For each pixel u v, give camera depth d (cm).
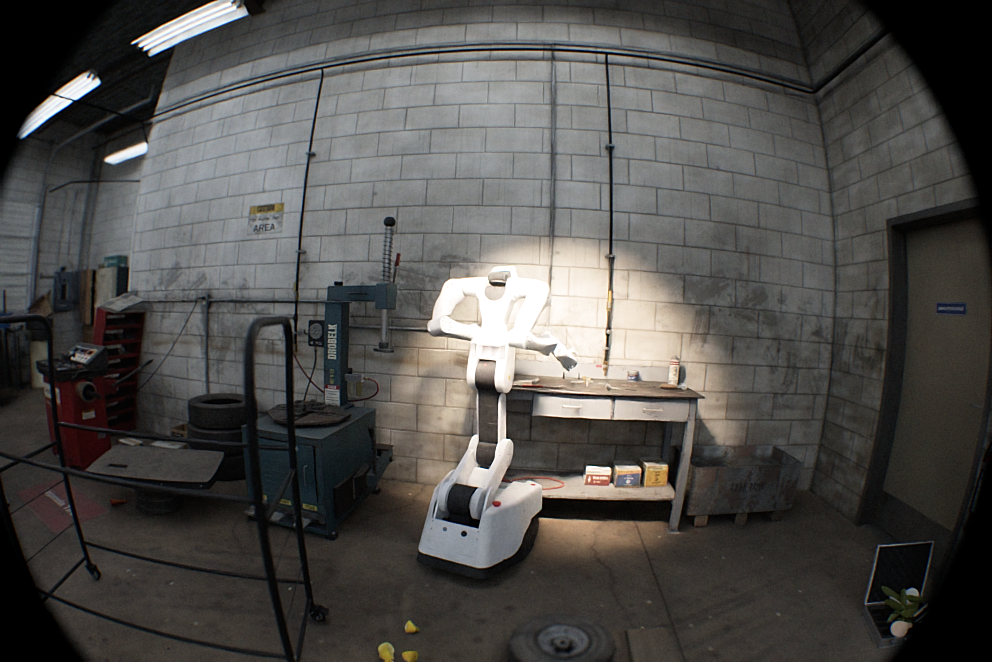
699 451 301.6
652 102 291.1
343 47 316.1
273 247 335.4
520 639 92.7
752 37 271.4
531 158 306.0
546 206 307.5
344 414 264.4
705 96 284.3
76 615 103.9
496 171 309.8
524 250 311.9
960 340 149.3
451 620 171.1
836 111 243.0
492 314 231.7
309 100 323.1
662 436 309.0
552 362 310.1
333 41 316.7
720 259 294.5
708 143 288.1
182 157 343.3
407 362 327.9
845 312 267.5
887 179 197.8
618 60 290.8
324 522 239.1
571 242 307.4
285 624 109.2
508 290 229.3
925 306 184.0
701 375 302.4
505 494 228.3
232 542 209.2
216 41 331.4
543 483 287.8
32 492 180.6
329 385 298.1
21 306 449.1
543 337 233.4
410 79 312.0
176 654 111.5
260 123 330.2
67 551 143.4
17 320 100.7
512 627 108.6
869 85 190.1
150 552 175.0
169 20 321.0
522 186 308.4
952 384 155.2
